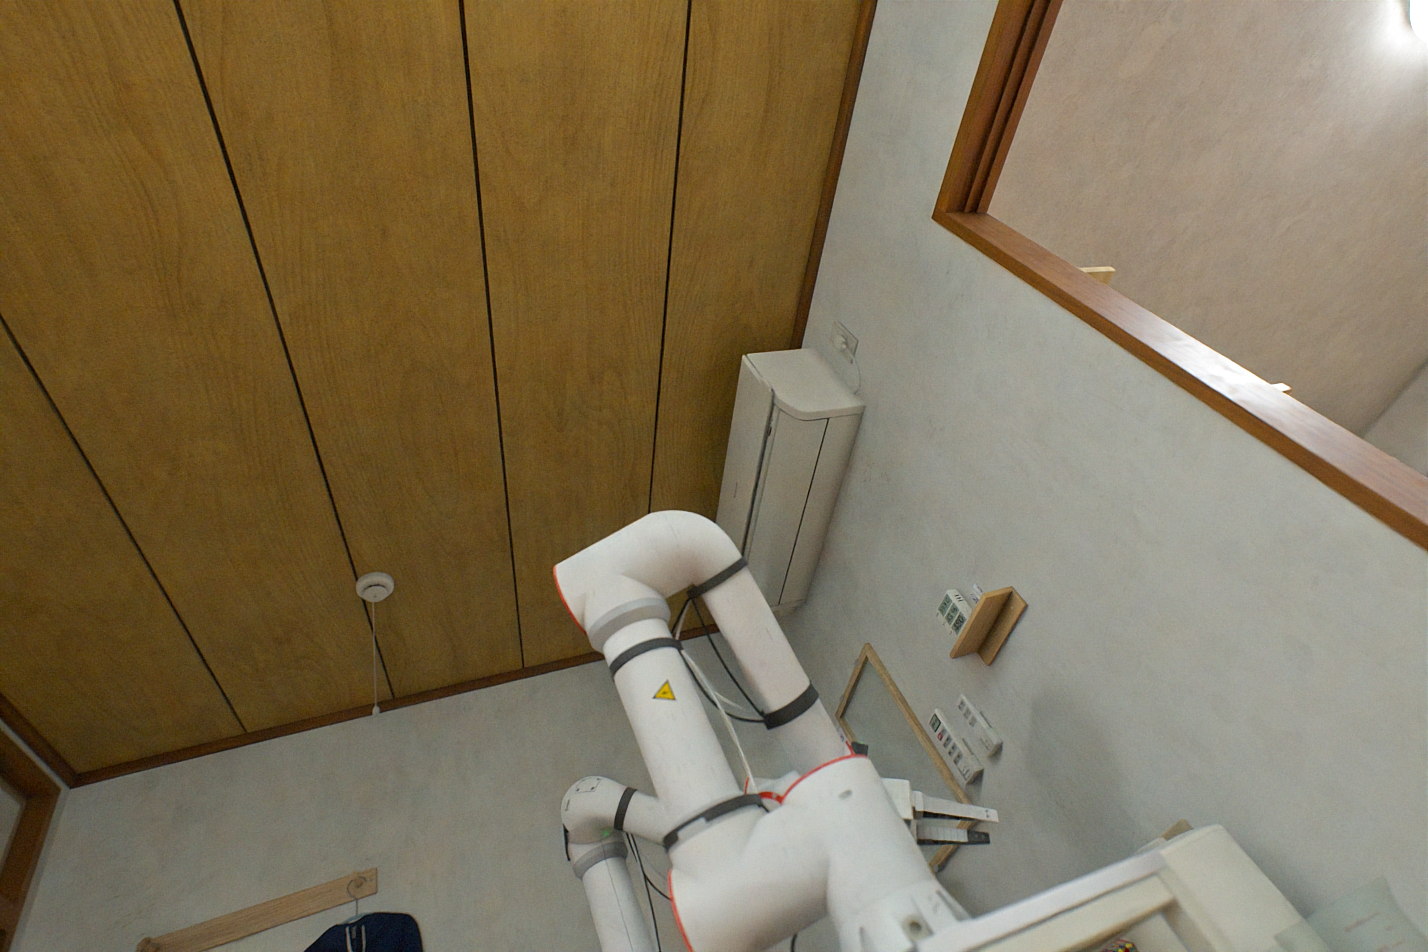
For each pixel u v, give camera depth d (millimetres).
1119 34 1870
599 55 1455
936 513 1630
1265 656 986
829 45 1612
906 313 1625
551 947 2001
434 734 2439
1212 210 2448
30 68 1166
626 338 1915
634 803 1369
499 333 1769
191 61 1230
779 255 1924
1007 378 1363
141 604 1884
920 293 1568
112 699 2051
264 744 2339
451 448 1932
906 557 1767
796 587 2260
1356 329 3358
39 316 1388
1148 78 1995
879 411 1785
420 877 2095
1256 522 971
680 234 1778
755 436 1938
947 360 1517
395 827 2193
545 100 1471
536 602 2458
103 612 1858
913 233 1559
